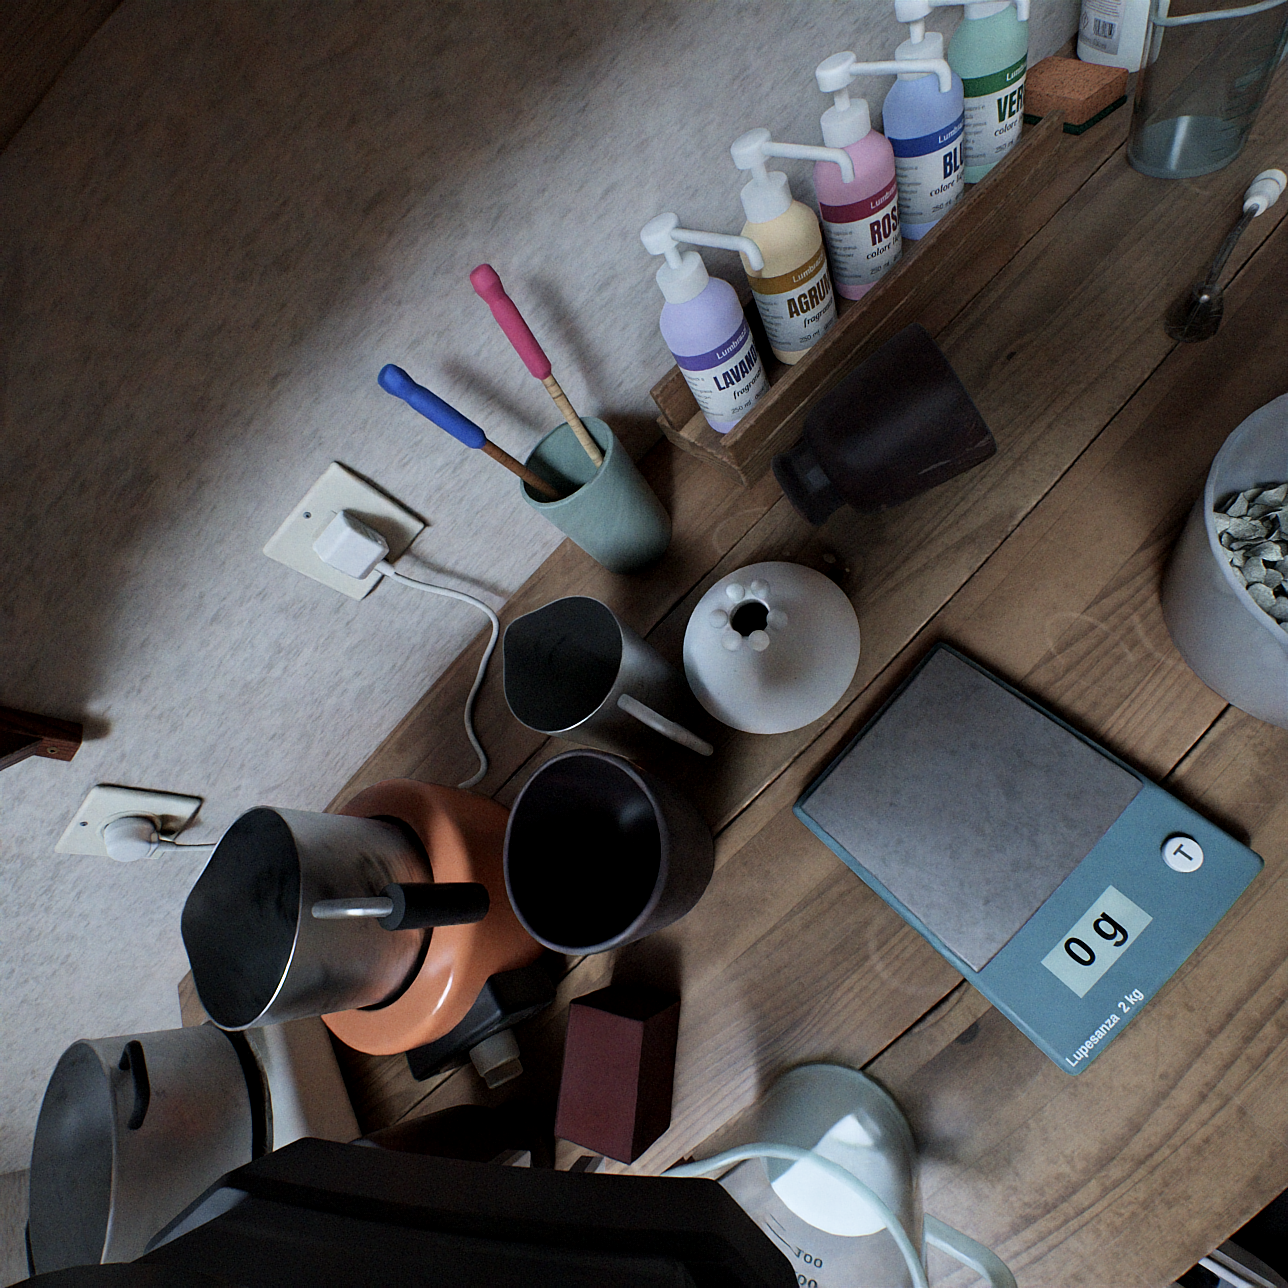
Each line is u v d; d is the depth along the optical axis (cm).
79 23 14.4
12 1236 52.3
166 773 39.3
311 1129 33.2
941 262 37.6
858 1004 26.5
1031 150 35.0
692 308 31.6
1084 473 30.4
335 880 25.1
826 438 30.9
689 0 27.3
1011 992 22.2
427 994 27.7
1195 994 20.2
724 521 41.8
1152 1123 19.2
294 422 30.7
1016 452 32.9
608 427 35.5
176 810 41.0
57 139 17.6
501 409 38.3
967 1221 20.8
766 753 33.9
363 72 22.1
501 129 27.0
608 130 30.0
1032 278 36.7
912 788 27.1
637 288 38.2
